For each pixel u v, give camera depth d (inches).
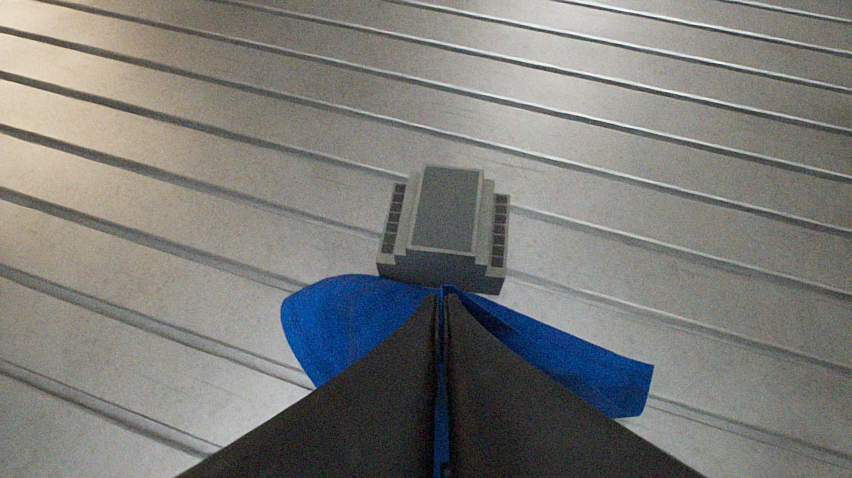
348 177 14.53
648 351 11.66
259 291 12.57
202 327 12.06
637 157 14.87
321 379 11.25
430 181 11.55
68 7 19.71
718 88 16.47
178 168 14.76
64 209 14.15
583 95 16.32
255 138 15.48
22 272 12.96
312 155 15.25
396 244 11.12
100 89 16.66
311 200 14.09
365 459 2.28
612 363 11.46
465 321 4.39
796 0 19.13
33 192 14.32
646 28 18.21
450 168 11.76
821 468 10.28
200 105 16.20
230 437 10.70
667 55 17.62
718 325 11.99
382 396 2.91
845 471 10.24
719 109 15.94
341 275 11.75
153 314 12.25
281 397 11.15
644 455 2.29
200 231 13.56
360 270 12.87
